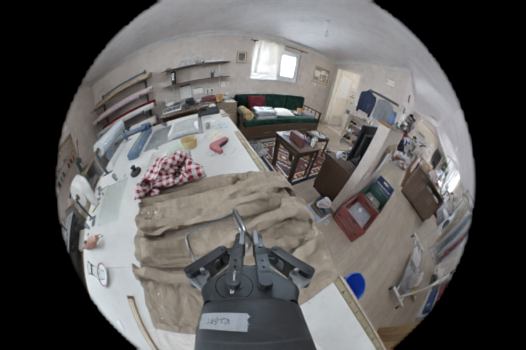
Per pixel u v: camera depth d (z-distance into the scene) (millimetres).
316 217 1411
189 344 83
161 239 279
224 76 1700
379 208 1513
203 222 315
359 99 2273
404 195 1858
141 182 326
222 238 324
